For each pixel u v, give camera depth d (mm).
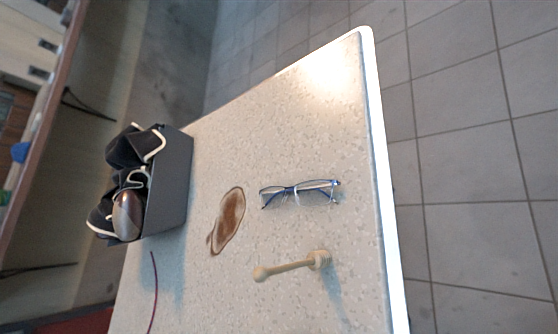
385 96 1016
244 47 1859
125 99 1559
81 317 1239
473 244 724
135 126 427
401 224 862
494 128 757
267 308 272
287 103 329
